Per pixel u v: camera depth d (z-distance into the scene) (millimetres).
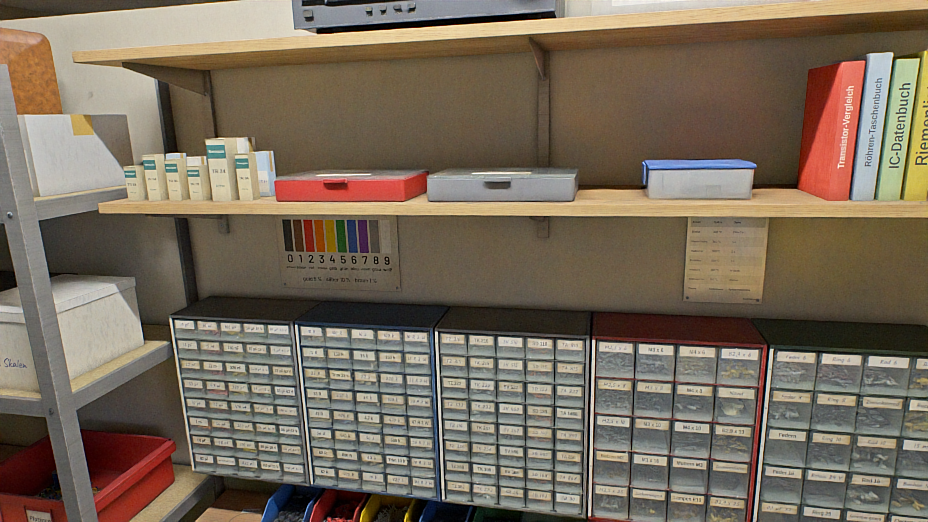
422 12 947
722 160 1019
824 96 938
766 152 1140
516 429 1232
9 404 1154
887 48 1057
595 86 1180
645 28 899
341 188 1071
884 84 862
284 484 1496
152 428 1645
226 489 1638
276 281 1447
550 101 1206
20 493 1484
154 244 1500
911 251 1124
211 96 1363
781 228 1166
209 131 1379
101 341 1291
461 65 1228
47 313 1096
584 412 1268
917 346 1047
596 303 1283
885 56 854
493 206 998
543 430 1219
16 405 1150
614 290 1268
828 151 916
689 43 1125
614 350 1146
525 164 1247
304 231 1395
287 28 1292
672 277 1234
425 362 1243
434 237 1330
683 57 1133
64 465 1155
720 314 1230
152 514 1432
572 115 1203
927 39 1041
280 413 1356
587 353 1158
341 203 1061
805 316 1194
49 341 1101
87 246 1548
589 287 1278
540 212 983
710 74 1129
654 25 880
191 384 1393
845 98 877
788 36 1060
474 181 1014
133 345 1377
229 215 1433
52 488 1518
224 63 1211
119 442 1573
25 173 1047
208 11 1323
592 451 1204
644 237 1228
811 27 949
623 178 1210
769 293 1199
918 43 1045
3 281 1448
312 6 985
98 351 1284
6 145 1012
